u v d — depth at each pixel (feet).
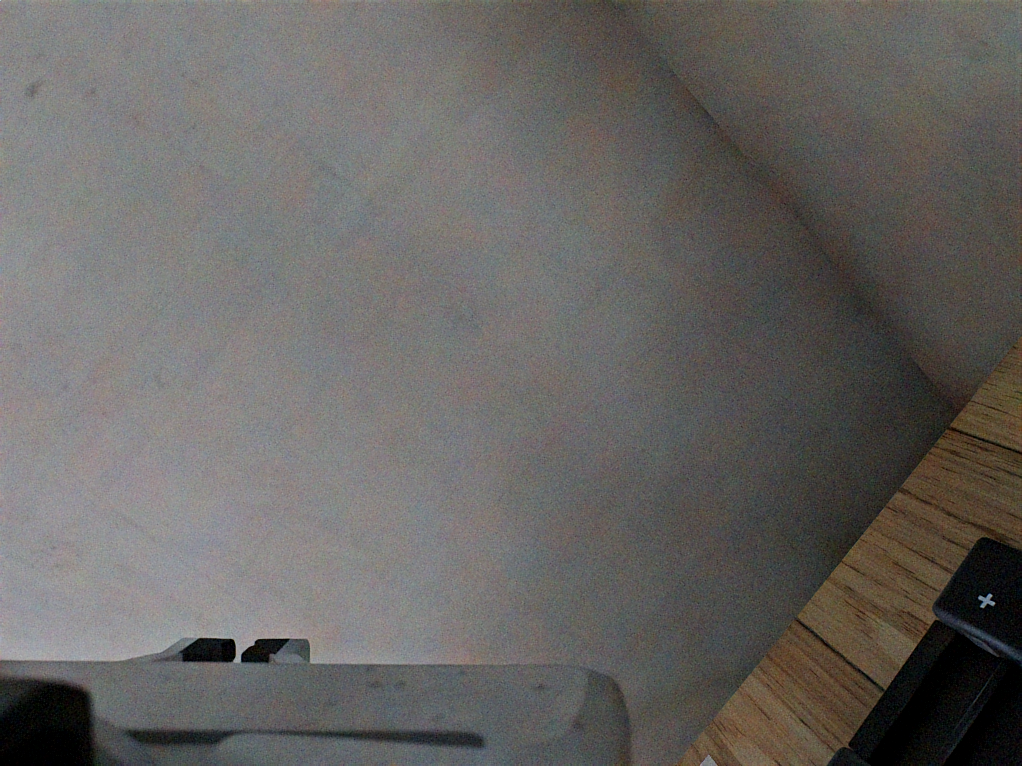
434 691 0.479
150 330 1.286
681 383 1.644
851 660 0.916
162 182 1.234
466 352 1.473
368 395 1.434
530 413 1.549
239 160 1.262
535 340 1.512
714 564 1.802
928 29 0.923
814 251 1.666
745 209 1.585
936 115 1.046
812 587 1.923
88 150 1.189
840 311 1.729
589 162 1.453
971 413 0.998
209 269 1.291
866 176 1.301
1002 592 0.735
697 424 1.685
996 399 0.982
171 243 1.262
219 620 1.455
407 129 1.333
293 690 0.478
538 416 1.557
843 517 1.895
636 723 1.855
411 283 1.406
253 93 1.242
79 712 0.235
